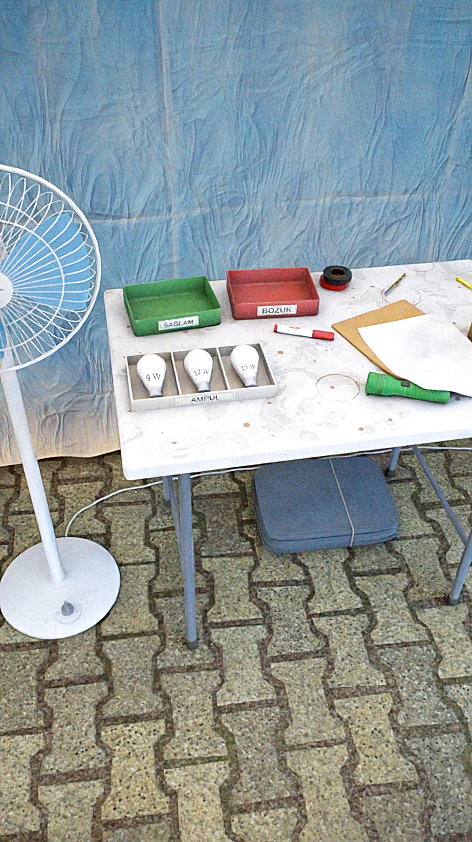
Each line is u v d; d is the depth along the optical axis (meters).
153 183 1.744
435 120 1.793
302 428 1.379
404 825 1.545
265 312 1.637
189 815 1.551
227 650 1.843
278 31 1.568
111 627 1.885
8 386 1.474
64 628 1.860
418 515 2.194
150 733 1.681
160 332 1.594
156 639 1.863
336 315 1.669
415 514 2.197
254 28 1.559
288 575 2.020
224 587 1.986
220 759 1.642
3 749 1.646
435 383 1.465
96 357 2.052
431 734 1.695
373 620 1.922
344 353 1.560
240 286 1.748
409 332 1.613
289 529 2.044
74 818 1.542
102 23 1.497
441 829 1.541
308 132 1.742
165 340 1.581
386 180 1.874
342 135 1.770
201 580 2.001
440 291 1.756
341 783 1.606
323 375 1.501
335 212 1.911
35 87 1.558
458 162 1.890
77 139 1.641
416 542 2.116
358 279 1.789
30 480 1.664
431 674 1.806
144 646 1.847
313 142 1.767
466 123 1.817
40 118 1.602
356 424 1.390
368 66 1.676
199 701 1.741
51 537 1.813
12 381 1.469
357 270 1.822
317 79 1.658
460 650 1.858
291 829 1.534
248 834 1.525
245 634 1.878
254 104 1.673
